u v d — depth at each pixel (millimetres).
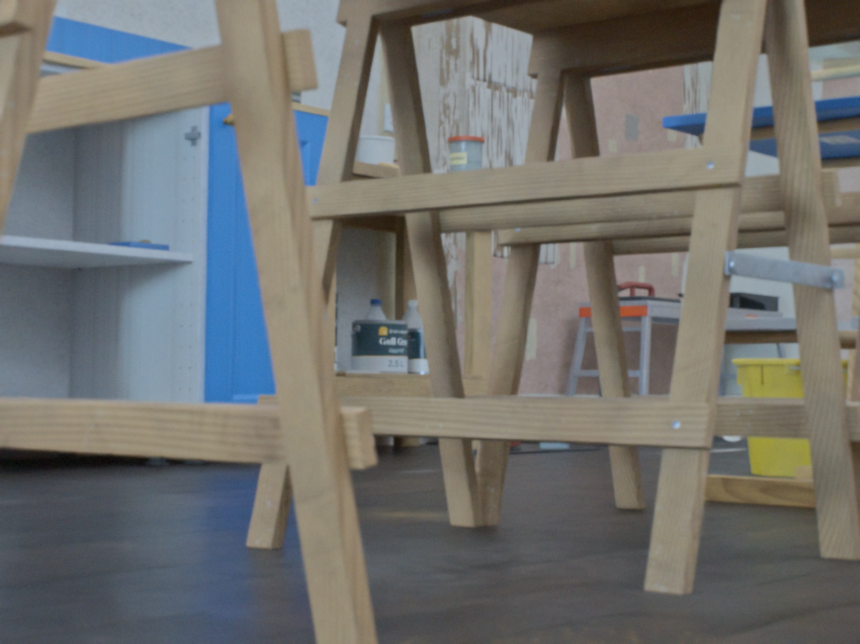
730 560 1800
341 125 1998
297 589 1511
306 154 3863
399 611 1375
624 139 6029
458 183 1818
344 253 4762
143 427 1274
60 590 1483
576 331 5746
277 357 1127
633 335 6055
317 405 1111
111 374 3792
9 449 3801
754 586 1570
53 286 3866
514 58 5471
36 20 923
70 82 1242
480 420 1696
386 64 2102
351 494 1133
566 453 4456
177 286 3648
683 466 1539
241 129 1102
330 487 1120
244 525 2163
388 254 4923
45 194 3852
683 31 2235
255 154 1098
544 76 2379
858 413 1795
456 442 2163
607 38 2321
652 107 6197
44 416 1358
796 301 1791
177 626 1277
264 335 3746
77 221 3902
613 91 5973
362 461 1125
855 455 1885
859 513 1860
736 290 6508
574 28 2368
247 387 3699
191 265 3620
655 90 6217
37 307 3827
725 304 1577
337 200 1939
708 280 1582
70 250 3345
